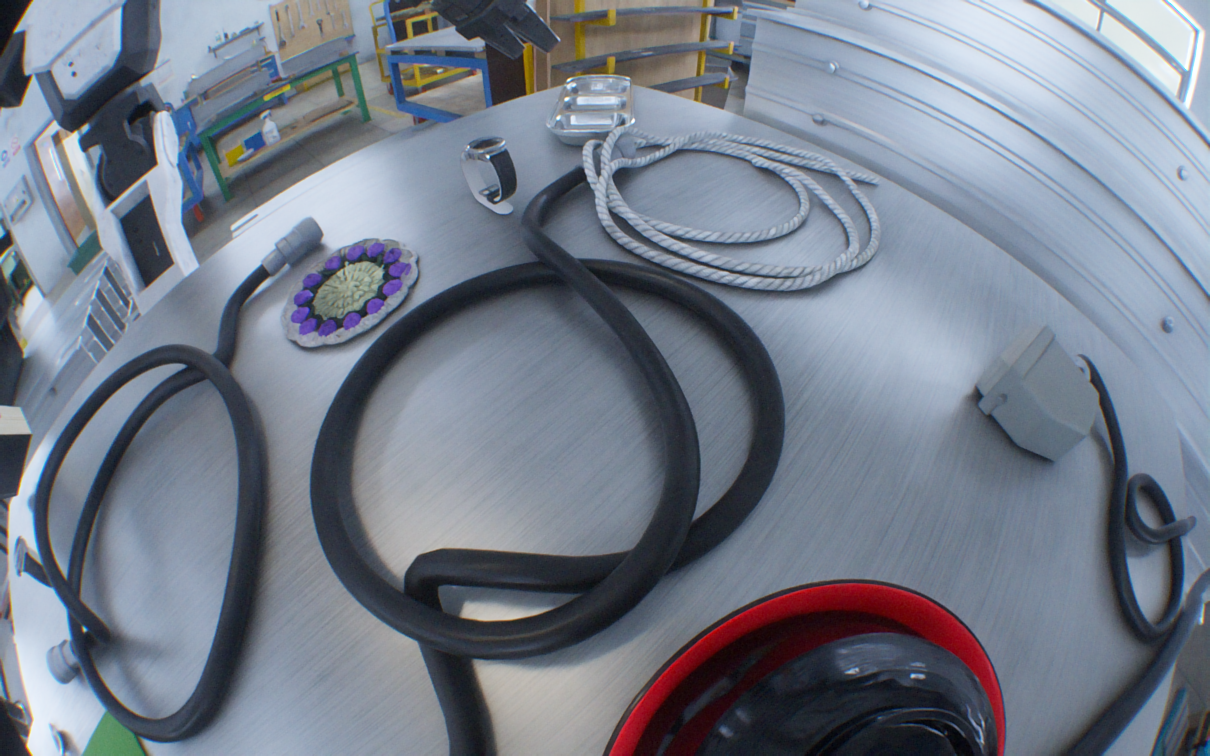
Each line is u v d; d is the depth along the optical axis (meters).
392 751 0.118
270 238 0.338
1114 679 0.100
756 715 0.075
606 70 1.119
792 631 0.105
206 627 0.129
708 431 0.221
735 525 0.179
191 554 0.151
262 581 0.154
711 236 0.313
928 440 0.218
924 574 0.171
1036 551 0.169
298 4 3.112
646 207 0.347
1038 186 0.358
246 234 0.349
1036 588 0.156
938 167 0.456
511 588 0.144
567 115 0.449
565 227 0.326
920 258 0.331
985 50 0.388
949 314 0.287
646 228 0.312
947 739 0.060
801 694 0.076
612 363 0.246
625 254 0.306
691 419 0.195
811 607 0.114
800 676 0.081
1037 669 0.126
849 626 0.101
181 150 1.369
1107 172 0.296
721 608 0.167
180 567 0.144
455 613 0.161
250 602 0.145
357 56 4.434
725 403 0.231
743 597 0.170
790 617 0.113
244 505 0.163
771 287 0.283
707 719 0.083
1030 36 0.312
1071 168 0.305
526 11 0.319
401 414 0.220
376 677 0.138
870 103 0.472
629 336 0.230
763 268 0.291
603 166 0.348
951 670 0.074
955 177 0.445
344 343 0.251
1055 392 0.190
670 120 0.484
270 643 0.135
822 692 0.075
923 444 0.216
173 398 0.215
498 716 0.135
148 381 0.222
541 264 0.275
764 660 0.094
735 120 0.500
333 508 0.165
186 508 0.167
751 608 0.107
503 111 0.509
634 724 0.090
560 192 0.341
